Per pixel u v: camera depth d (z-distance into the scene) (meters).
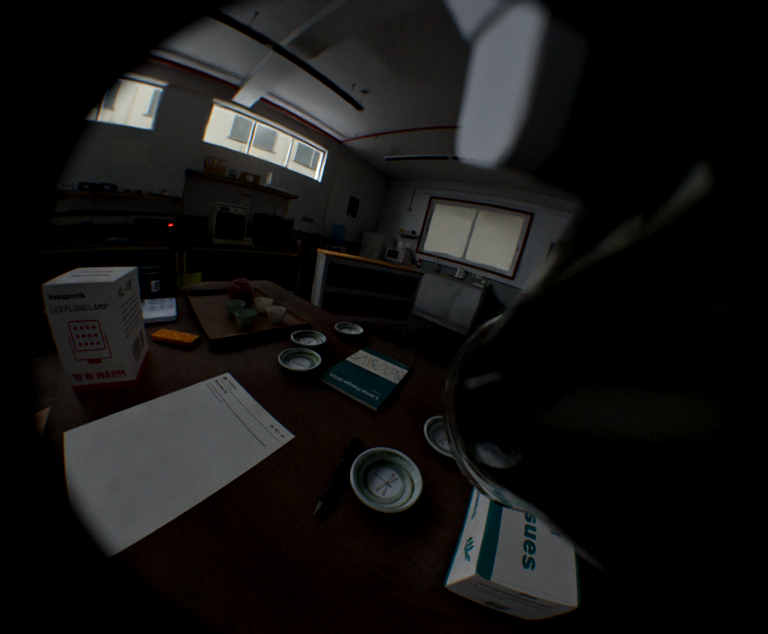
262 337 0.524
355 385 0.429
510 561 0.114
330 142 2.994
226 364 0.381
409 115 1.977
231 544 0.125
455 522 0.204
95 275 0.173
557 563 0.105
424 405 0.430
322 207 3.532
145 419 0.198
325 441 0.290
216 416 0.262
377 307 2.827
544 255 3.082
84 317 0.154
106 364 0.193
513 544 0.130
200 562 0.096
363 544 0.166
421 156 2.688
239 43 0.826
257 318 0.614
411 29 0.782
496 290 3.675
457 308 3.601
